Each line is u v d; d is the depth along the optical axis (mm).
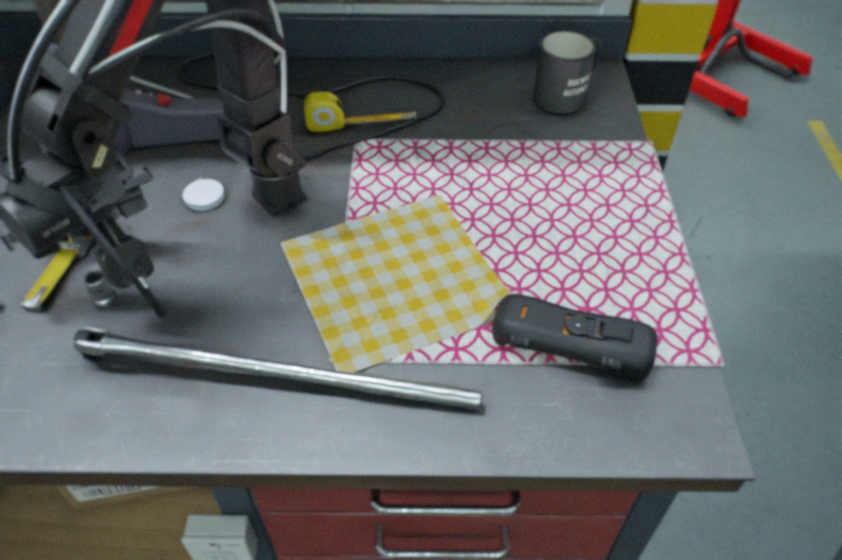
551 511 841
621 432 736
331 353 796
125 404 755
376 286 862
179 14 1154
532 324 781
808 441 1739
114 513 1407
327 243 910
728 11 2626
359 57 1201
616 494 806
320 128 1055
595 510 838
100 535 1378
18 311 838
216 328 822
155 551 1358
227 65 787
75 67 616
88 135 673
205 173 1002
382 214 945
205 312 838
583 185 986
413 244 909
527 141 1050
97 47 613
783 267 2117
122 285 782
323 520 866
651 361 754
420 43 1179
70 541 1370
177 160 1021
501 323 786
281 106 931
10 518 1399
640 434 734
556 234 923
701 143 2505
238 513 886
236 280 871
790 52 2749
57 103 633
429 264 886
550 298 852
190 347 804
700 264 2124
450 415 748
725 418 747
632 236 921
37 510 1410
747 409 1797
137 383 773
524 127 1075
